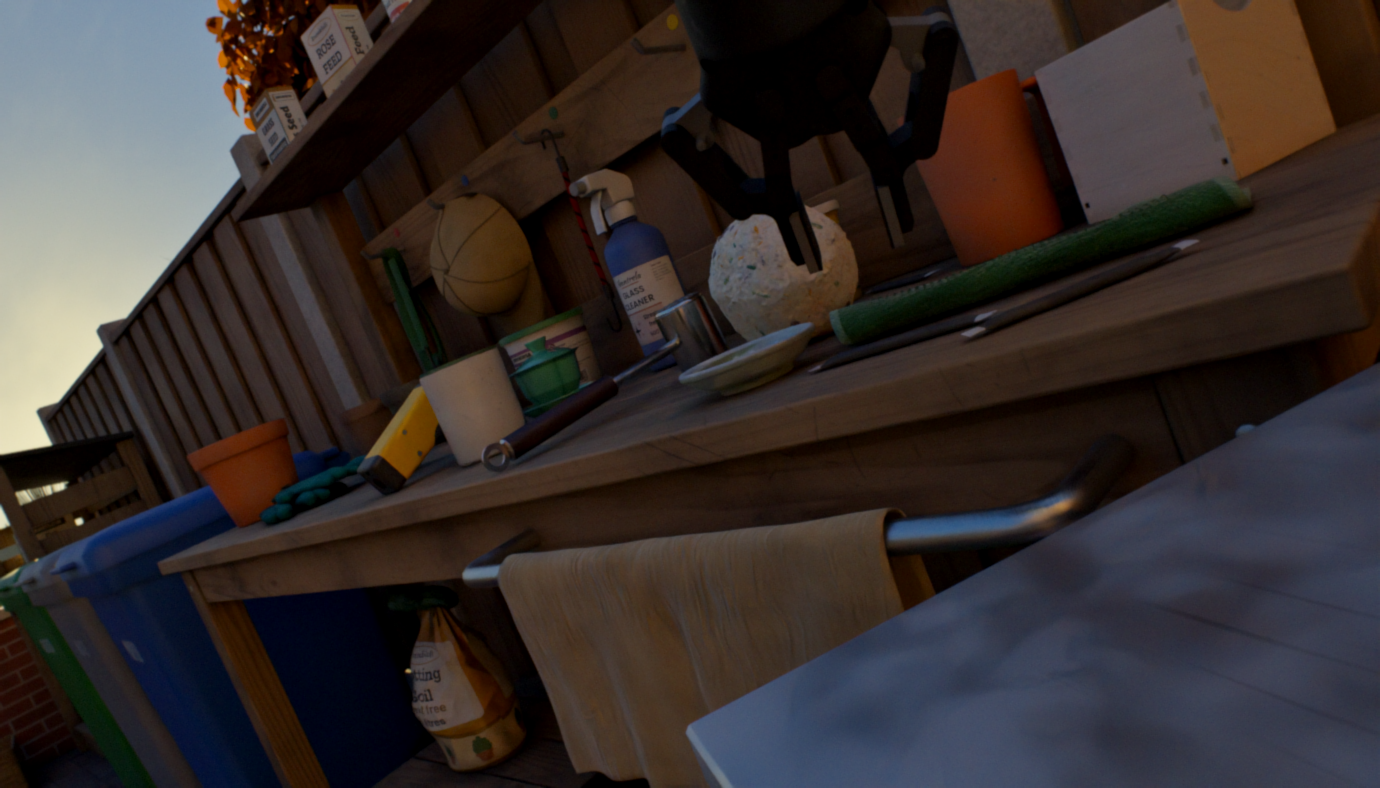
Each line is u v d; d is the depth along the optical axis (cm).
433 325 159.1
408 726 192.7
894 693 19.4
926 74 37.1
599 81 117.3
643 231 102.6
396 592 157.5
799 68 37.4
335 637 185.3
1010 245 72.9
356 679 186.8
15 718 407.6
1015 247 72.8
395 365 172.4
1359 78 64.3
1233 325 30.9
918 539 36.5
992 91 71.0
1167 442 36.1
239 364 251.3
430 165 159.4
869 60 37.0
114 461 375.6
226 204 214.1
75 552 169.7
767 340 62.2
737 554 43.7
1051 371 35.7
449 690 144.6
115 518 325.7
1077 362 34.9
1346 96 65.1
